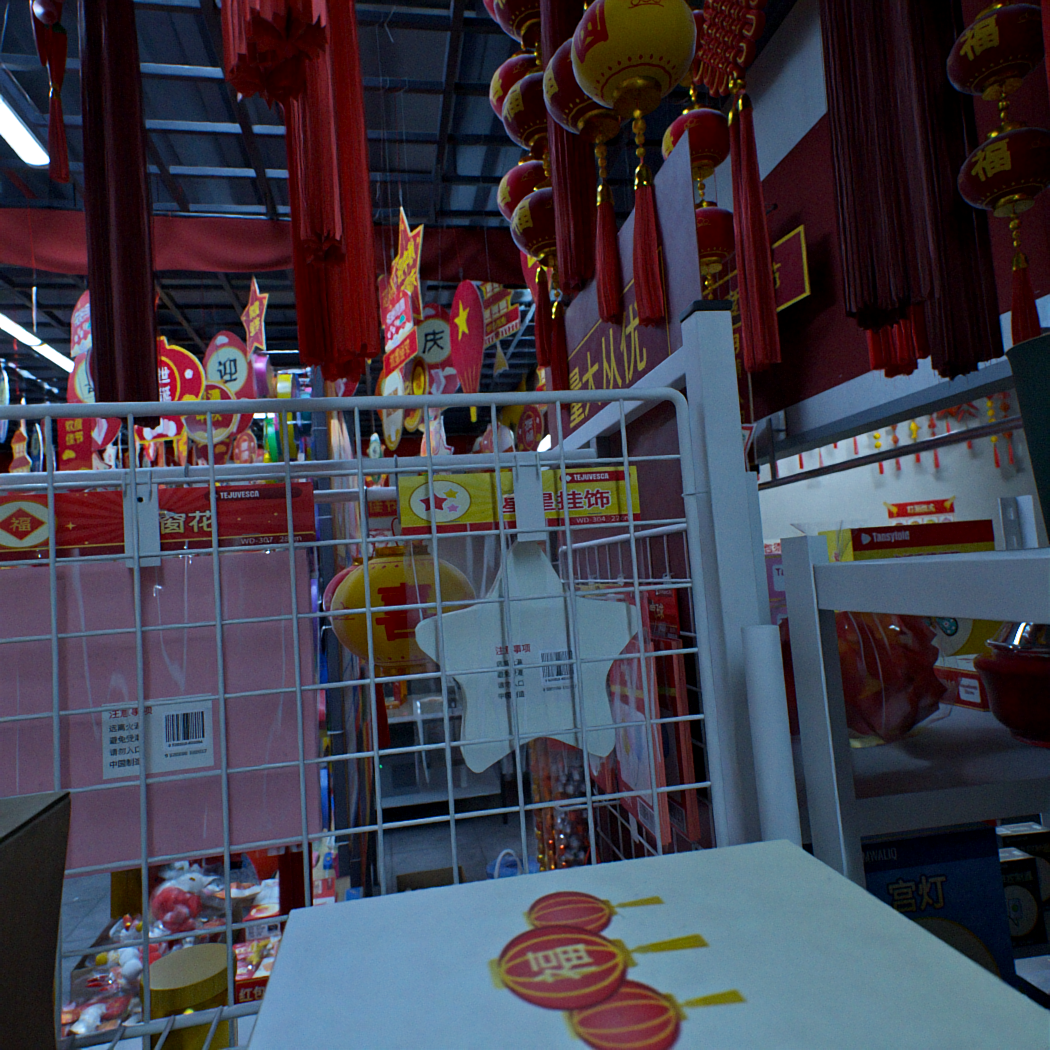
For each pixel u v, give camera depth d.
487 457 0.865
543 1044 0.211
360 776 2.949
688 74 1.328
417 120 3.344
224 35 0.353
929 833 0.820
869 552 1.160
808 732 0.524
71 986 2.127
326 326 0.862
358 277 0.852
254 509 0.555
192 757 0.531
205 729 0.534
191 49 3.458
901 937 0.255
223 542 0.549
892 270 0.846
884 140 0.859
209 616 0.541
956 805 0.652
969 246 1.147
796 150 2.065
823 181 1.953
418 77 3.065
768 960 0.245
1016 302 1.061
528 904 0.297
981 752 0.756
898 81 0.852
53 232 2.607
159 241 2.672
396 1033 0.221
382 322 2.983
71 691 0.521
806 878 0.304
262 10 0.321
